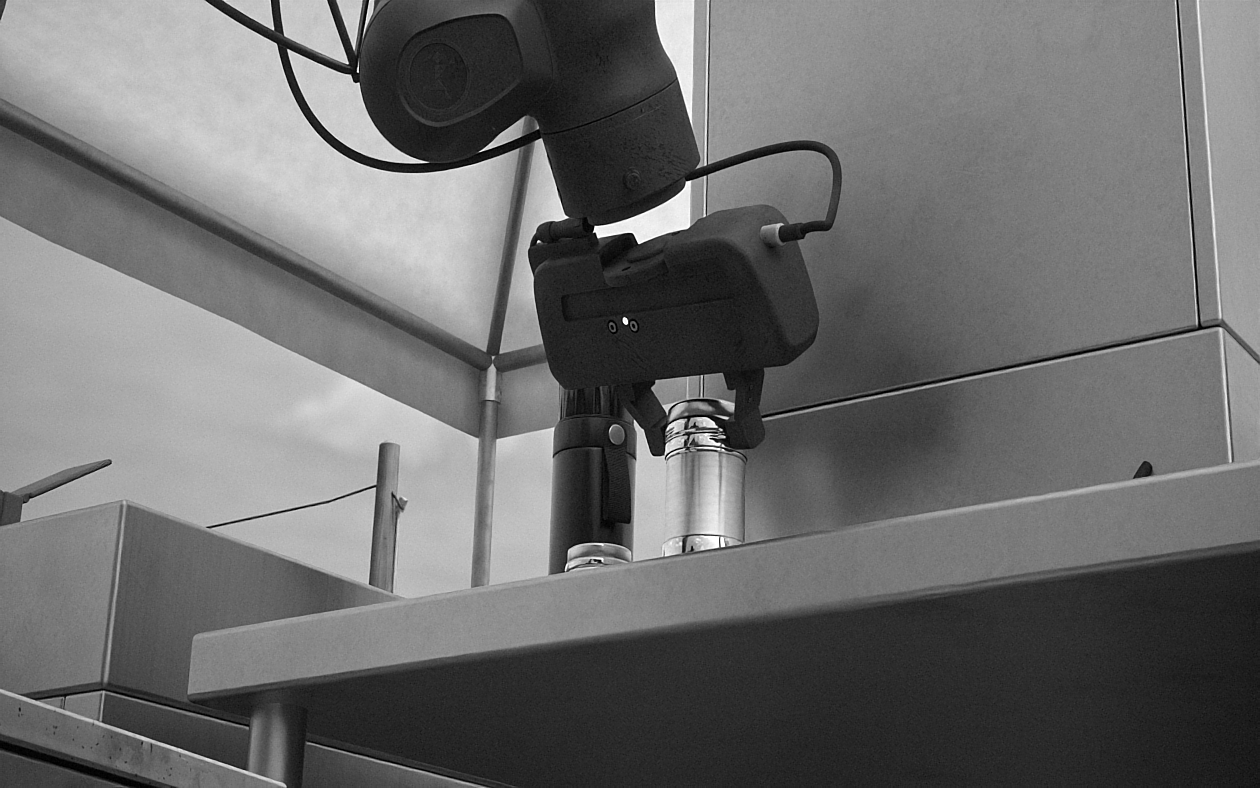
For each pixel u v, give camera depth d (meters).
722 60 1.396
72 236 4.269
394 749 1.465
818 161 1.327
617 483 1.618
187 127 4.347
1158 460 1.138
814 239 1.311
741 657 1.183
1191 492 0.990
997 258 1.232
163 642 1.424
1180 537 0.986
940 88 1.291
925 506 1.211
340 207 4.736
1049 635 1.122
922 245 1.264
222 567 1.484
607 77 1.163
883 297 1.269
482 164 4.845
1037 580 1.023
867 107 1.318
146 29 4.092
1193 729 1.353
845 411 1.260
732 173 1.363
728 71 1.390
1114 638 1.126
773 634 1.130
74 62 4.095
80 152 4.223
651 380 1.232
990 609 1.072
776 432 1.284
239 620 1.490
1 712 0.779
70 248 4.261
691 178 1.246
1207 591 1.032
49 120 4.228
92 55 4.096
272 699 1.312
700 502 1.204
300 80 4.367
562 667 1.214
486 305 5.250
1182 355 1.148
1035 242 1.221
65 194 4.267
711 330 1.186
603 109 1.162
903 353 1.249
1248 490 0.975
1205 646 1.140
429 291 5.115
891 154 1.297
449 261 5.052
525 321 5.290
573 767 1.520
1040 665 1.189
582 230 1.243
